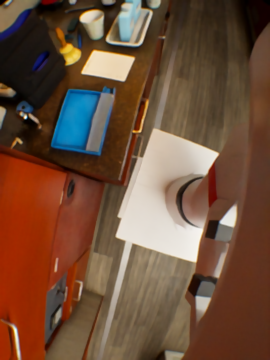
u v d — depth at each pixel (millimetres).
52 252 608
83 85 574
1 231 298
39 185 425
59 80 559
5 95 520
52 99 574
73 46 576
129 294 1473
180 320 1468
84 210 937
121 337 1469
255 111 58
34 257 461
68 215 701
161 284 1472
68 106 558
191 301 88
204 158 597
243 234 51
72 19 566
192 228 552
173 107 1484
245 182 59
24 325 409
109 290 1474
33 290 470
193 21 1493
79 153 572
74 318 1062
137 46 568
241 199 59
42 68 444
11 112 574
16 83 394
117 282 1473
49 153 572
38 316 517
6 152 298
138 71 573
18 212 352
